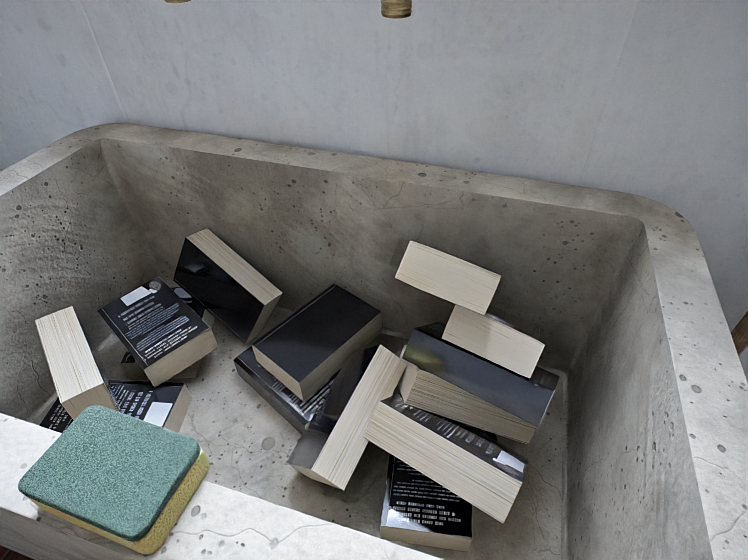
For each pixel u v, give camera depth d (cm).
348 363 65.6
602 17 48.9
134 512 27.2
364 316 71.0
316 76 62.6
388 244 68.8
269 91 66.2
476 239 63.7
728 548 28.4
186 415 69.2
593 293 63.6
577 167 60.2
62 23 68.8
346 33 57.7
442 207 62.0
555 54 52.5
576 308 66.1
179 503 29.4
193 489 30.7
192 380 73.9
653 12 47.4
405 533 54.0
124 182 77.0
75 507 27.4
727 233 60.0
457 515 53.9
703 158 55.0
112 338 80.5
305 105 65.9
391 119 63.5
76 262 71.9
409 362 60.1
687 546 31.1
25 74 77.4
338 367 68.9
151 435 30.8
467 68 56.2
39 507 30.5
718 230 60.1
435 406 56.1
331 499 59.9
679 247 50.5
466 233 63.5
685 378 37.7
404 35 55.9
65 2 66.4
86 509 27.3
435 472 49.7
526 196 58.3
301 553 28.4
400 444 51.4
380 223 66.8
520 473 48.8
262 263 79.8
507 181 61.1
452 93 58.7
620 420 47.8
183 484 29.4
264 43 61.7
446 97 59.3
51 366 57.2
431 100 60.1
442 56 56.2
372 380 57.6
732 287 64.8
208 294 76.8
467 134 61.7
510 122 59.0
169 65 68.2
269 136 71.2
